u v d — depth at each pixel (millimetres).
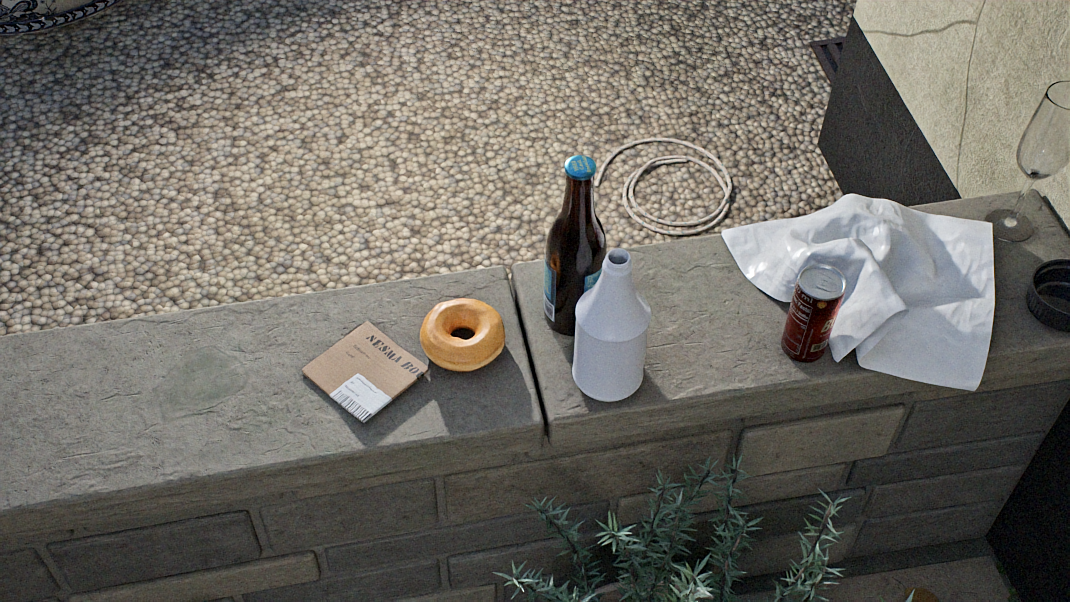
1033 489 1757
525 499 1557
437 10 2614
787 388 1418
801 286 1350
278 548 1537
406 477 1461
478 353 1401
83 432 1372
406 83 2461
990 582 1867
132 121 2385
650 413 1404
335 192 2263
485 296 1499
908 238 1503
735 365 1431
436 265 2146
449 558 1648
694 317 1478
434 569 1661
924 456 1664
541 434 1396
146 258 2156
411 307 1488
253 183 2277
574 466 1517
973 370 1422
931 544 1893
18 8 2467
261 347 1449
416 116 2398
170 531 1451
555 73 2481
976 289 1489
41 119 2386
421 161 2316
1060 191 1582
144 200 2248
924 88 1895
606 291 1277
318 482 1382
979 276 1493
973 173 1786
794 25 2576
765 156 2323
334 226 2207
